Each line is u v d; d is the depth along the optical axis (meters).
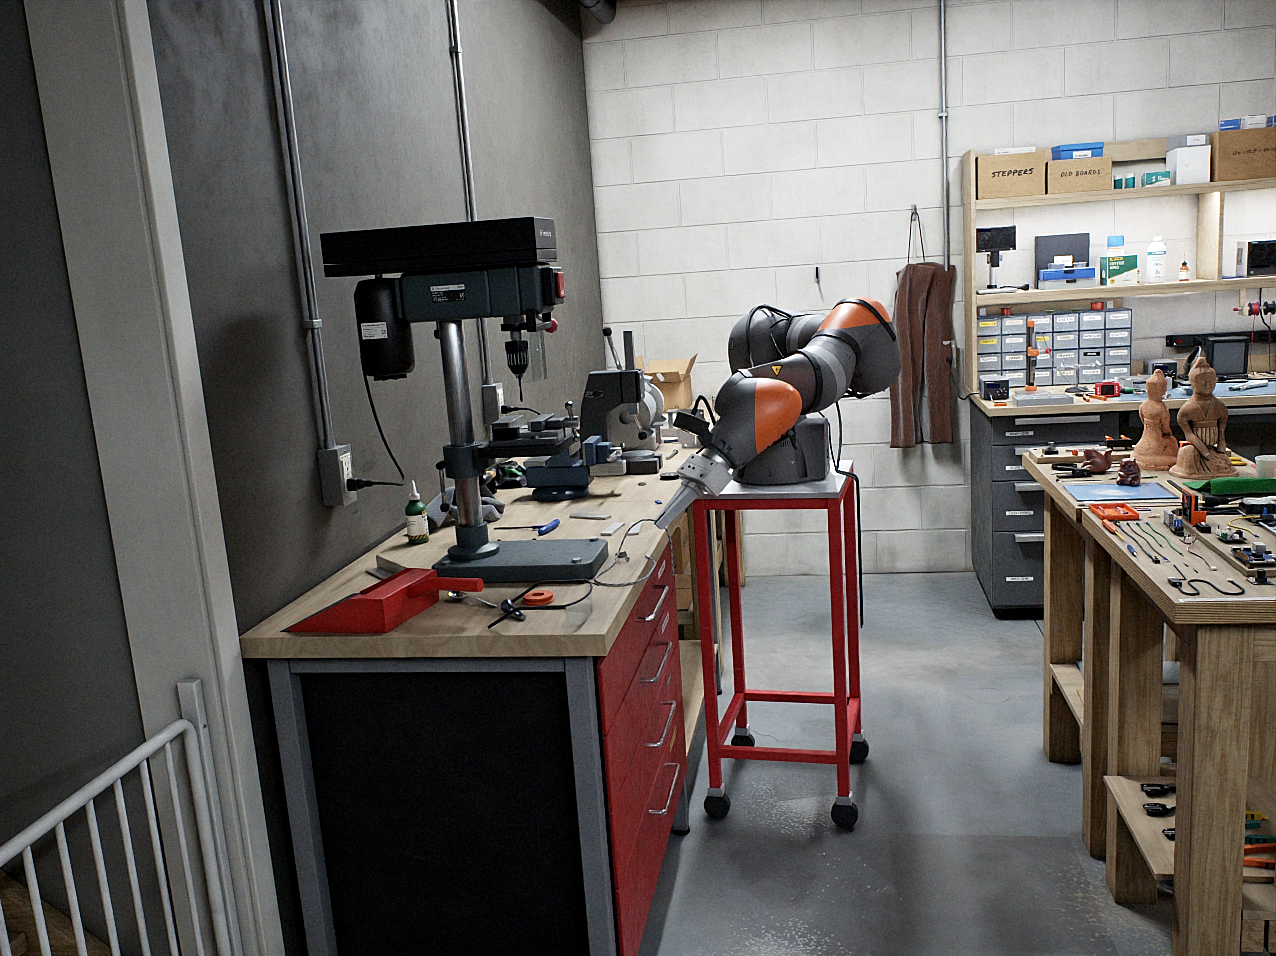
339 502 2.229
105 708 1.889
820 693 3.250
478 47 3.361
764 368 2.315
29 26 1.644
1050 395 4.164
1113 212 4.626
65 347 1.763
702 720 3.618
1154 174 4.350
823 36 4.671
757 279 4.922
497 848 1.974
